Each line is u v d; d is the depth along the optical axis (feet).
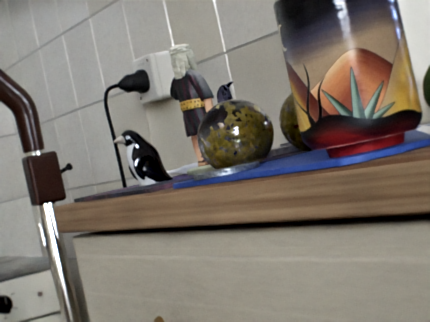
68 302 4.020
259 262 2.271
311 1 1.975
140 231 2.980
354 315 1.971
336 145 2.009
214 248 2.487
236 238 2.373
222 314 2.494
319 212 1.956
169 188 2.792
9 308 5.761
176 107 4.912
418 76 3.572
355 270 1.937
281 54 3.982
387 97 1.970
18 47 6.919
